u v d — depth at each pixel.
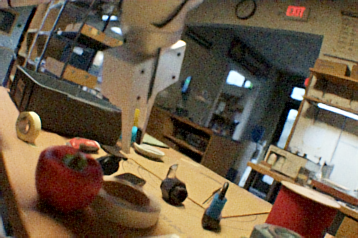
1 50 5.512
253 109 6.040
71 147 0.339
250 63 5.547
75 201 0.297
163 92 4.434
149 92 0.378
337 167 2.193
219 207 0.445
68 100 0.641
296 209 0.477
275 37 4.485
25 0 0.451
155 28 0.315
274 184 2.607
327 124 2.364
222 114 7.352
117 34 10.228
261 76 5.900
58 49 3.591
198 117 5.059
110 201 0.349
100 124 0.739
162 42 0.329
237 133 5.993
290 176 2.255
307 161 1.975
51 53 3.546
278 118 6.198
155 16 0.305
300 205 0.474
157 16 0.305
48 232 0.256
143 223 0.363
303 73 5.682
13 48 6.074
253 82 5.787
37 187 0.301
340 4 2.454
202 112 5.087
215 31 4.751
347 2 2.357
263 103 6.226
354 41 2.282
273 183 2.618
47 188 0.294
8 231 0.450
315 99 2.260
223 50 4.992
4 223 0.468
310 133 2.472
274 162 2.209
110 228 0.327
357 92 2.196
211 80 5.008
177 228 0.408
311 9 2.726
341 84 2.277
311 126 2.481
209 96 5.086
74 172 0.293
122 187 0.441
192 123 3.608
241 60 5.355
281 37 4.361
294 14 2.825
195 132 4.328
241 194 0.804
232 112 7.138
